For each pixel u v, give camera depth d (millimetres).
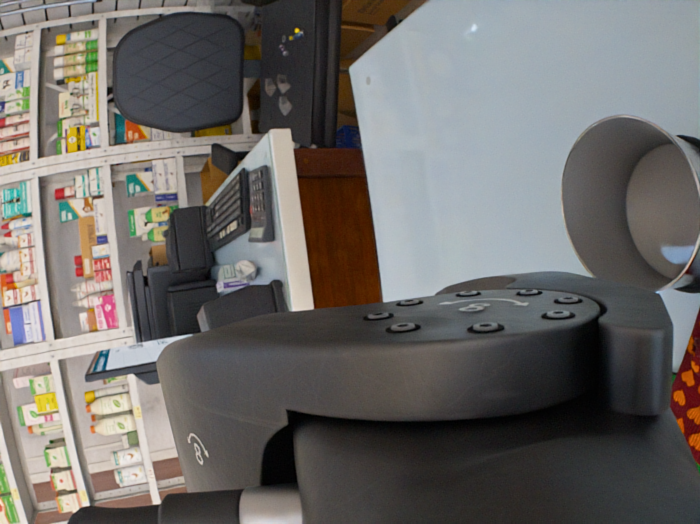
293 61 1200
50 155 2982
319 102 1163
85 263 1949
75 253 3146
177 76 1397
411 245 527
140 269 1547
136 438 2155
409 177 501
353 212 1048
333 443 67
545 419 60
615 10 211
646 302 65
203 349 91
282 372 77
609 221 245
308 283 927
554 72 285
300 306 927
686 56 178
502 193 379
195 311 1468
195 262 1462
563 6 249
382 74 495
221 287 1161
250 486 93
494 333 61
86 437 3312
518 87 324
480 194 405
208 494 86
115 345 1941
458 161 421
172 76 1392
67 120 1866
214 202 1307
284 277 939
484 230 412
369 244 1069
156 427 3479
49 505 2180
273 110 1413
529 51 298
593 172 229
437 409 64
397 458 59
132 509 87
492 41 330
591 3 226
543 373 60
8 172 1690
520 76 317
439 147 441
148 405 3443
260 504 82
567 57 268
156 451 3486
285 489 84
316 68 1109
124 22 1873
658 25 186
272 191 917
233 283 1146
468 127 395
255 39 1995
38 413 1880
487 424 62
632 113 236
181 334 1461
